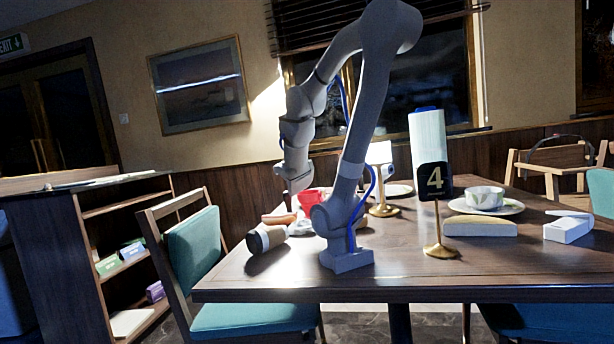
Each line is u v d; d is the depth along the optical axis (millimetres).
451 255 469
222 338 770
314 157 1805
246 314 798
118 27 1973
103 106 2087
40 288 1247
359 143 420
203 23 1832
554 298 361
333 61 433
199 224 925
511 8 1455
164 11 1877
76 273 1183
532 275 386
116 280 1695
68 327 1250
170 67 1922
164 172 1647
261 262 563
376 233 633
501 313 658
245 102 1847
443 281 403
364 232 651
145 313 1486
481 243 507
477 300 383
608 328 573
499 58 1504
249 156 1919
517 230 541
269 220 793
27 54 2186
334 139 1830
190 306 1670
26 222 1197
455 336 1143
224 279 510
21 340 1566
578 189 1437
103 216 1660
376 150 726
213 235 1041
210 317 808
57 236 1171
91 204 1551
